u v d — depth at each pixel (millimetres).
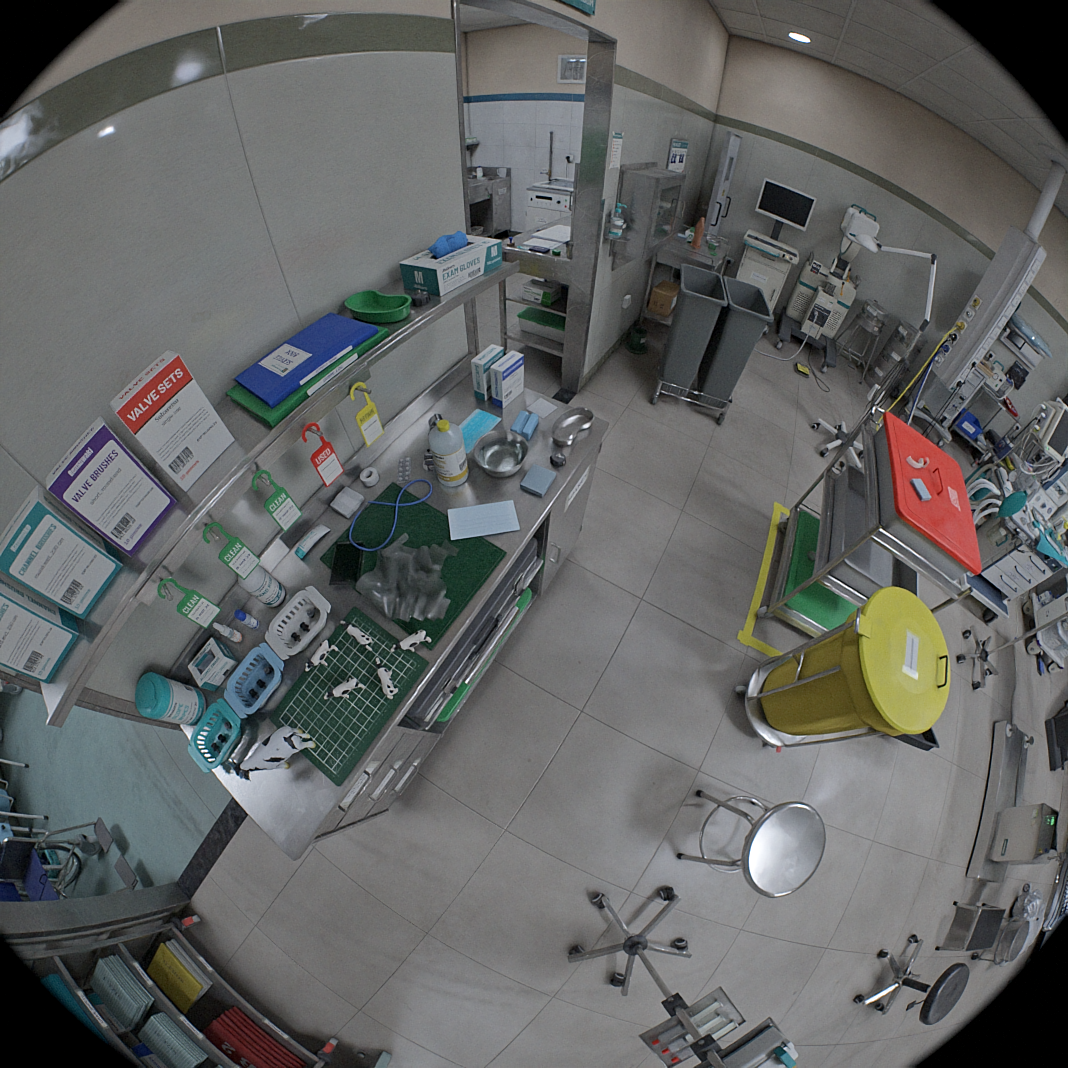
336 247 650
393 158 605
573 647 1688
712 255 2264
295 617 862
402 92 489
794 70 1323
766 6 668
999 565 1354
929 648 759
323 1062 443
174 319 441
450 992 844
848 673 833
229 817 1166
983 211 1114
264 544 888
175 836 1047
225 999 525
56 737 1118
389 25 333
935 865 859
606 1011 786
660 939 976
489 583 931
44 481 324
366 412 676
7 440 240
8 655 223
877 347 2868
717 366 2114
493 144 3351
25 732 1043
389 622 873
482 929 1028
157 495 442
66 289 242
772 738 1295
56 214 162
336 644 836
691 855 1179
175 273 397
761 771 1349
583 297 1958
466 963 933
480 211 3897
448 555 963
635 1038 681
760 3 659
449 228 885
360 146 524
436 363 1181
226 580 807
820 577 1290
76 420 350
